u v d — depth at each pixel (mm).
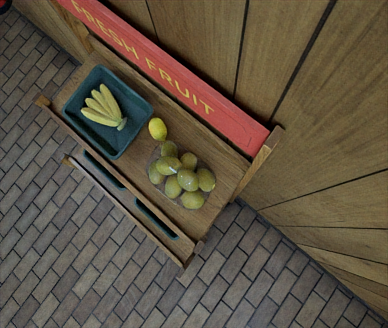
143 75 954
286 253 1664
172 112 942
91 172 1298
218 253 1705
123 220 1805
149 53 581
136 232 1782
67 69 2066
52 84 2055
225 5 355
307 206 813
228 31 396
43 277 1789
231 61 457
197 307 1659
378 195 466
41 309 1752
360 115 340
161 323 1663
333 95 346
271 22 321
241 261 1682
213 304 1652
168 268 1719
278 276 1644
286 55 349
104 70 951
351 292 1514
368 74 283
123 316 1693
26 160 1960
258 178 964
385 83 277
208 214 870
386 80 273
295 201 862
